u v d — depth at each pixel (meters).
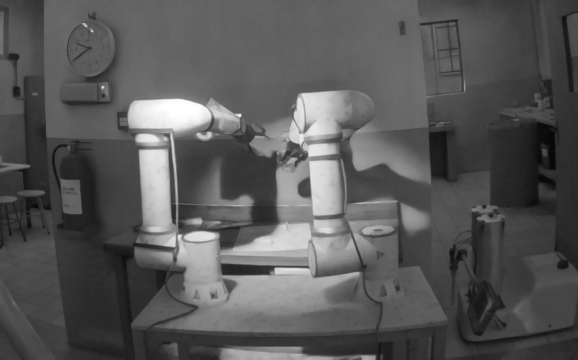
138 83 2.434
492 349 1.871
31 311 2.735
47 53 2.633
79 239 2.398
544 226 3.501
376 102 2.077
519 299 1.983
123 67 2.473
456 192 5.345
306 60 2.202
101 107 2.477
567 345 1.665
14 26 6.087
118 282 1.818
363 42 2.137
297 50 2.222
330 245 1.207
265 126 2.208
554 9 2.867
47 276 3.433
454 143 6.030
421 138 1.990
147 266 1.337
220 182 2.226
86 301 2.328
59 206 2.465
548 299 1.884
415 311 1.080
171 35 2.420
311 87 2.175
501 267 2.067
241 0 2.340
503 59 6.455
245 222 2.035
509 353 1.784
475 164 6.333
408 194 1.964
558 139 2.859
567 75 2.679
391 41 2.100
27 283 3.240
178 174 2.294
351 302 1.205
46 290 3.136
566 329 1.817
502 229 2.101
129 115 1.437
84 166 2.337
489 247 2.094
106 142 2.437
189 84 2.351
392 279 1.188
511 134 4.361
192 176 2.272
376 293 1.171
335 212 1.246
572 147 2.577
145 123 1.416
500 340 1.936
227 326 1.122
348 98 1.344
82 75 2.471
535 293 1.918
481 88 6.493
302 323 1.108
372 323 1.055
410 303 1.135
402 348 1.825
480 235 2.151
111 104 2.461
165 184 1.401
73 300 2.352
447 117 6.581
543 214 3.823
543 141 5.205
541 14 6.021
